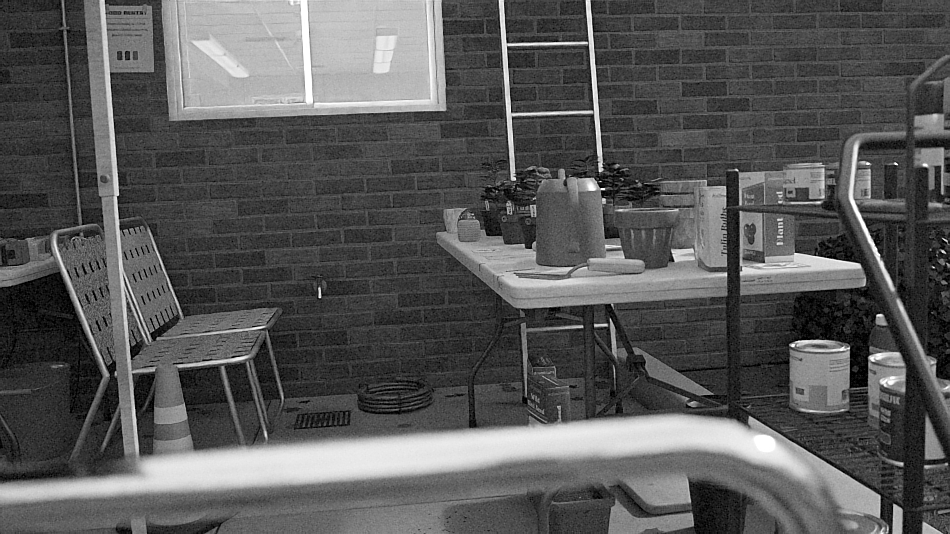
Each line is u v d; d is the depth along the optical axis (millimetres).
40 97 3647
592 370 1966
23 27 3609
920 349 857
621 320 4066
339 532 2387
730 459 340
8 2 3590
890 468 1755
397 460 325
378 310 3920
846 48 4073
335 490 322
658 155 4008
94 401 2626
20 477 312
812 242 4148
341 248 3869
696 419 348
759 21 4008
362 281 3895
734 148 4051
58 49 3635
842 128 4110
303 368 3900
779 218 1904
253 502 319
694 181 2289
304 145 3806
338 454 326
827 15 4045
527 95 3906
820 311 3438
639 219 1862
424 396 3632
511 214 2692
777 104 4056
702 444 339
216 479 317
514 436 335
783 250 1914
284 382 3899
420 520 2450
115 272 1726
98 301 2797
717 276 1742
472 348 3992
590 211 2012
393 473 324
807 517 348
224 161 3767
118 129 3698
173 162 3740
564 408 2749
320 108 3815
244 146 3775
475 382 4009
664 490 2520
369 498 326
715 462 340
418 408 3648
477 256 2361
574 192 1922
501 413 3518
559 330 3657
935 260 3322
